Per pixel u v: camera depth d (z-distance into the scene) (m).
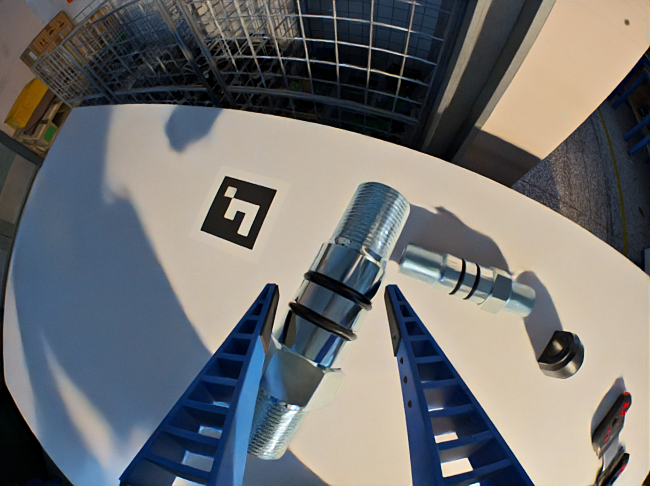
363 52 1.007
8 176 0.994
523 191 0.985
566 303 0.207
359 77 1.174
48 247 0.272
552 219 0.230
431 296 0.224
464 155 0.468
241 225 0.250
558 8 0.114
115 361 0.226
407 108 0.873
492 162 0.446
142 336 0.231
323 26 0.910
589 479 0.125
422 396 0.061
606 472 0.111
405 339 0.082
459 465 0.180
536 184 0.988
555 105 0.247
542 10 0.132
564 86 0.208
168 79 1.046
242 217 0.252
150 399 0.215
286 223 0.248
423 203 0.244
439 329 0.217
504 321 0.212
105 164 0.292
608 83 0.147
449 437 0.190
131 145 0.293
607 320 0.193
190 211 0.259
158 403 0.214
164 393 0.216
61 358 0.228
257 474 0.192
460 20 0.256
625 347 0.177
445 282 0.199
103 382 0.220
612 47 0.099
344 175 0.255
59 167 0.311
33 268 0.268
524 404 0.188
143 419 0.209
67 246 0.267
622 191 0.937
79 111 0.346
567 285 0.212
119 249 0.257
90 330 0.236
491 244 0.230
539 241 0.226
